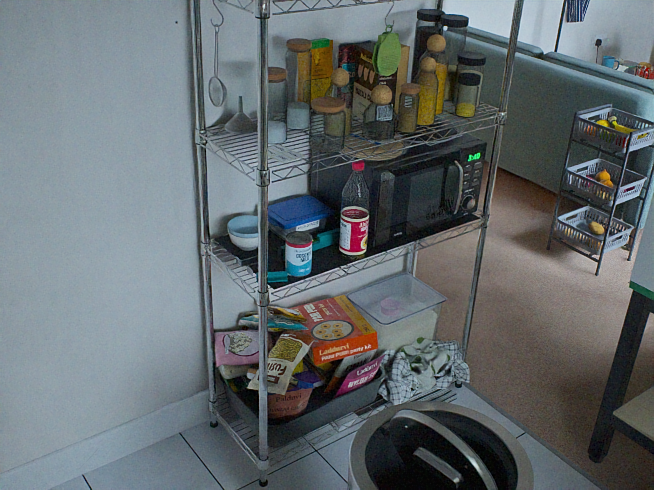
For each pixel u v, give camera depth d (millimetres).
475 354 3019
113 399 2359
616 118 3567
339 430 2611
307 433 2427
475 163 2360
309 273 2119
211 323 2388
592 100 3702
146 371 2391
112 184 2046
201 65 1988
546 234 3944
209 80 1910
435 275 3538
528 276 3564
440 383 2669
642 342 3137
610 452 2571
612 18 5805
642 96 3510
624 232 3603
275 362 2252
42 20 1761
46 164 1912
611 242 3695
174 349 2422
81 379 2254
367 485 1403
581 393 2836
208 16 2008
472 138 2374
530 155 4106
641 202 3627
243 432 2584
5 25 1718
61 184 1959
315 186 2408
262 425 2252
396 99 2230
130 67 1937
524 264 3662
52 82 1835
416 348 2724
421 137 2314
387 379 2628
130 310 2256
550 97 3893
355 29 2318
